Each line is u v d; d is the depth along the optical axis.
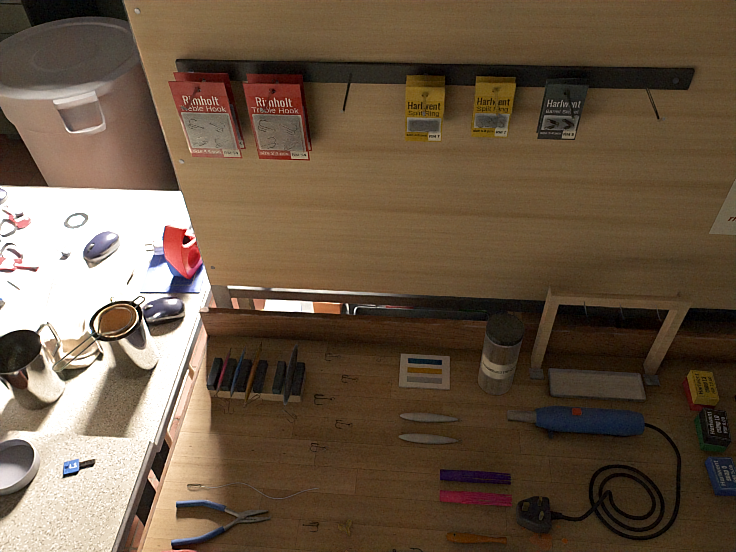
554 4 0.783
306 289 1.252
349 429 1.098
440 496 0.997
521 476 1.031
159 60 0.887
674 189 0.967
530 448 1.064
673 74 0.827
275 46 0.856
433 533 0.974
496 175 0.978
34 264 1.477
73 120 2.146
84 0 2.978
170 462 1.066
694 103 0.862
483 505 1.001
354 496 1.017
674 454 1.049
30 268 1.468
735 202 0.974
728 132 0.889
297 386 1.115
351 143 0.959
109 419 1.194
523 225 1.046
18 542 0.984
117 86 2.126
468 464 1.048
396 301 1.241
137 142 2.340
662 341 1.083
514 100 0.883
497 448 1.066
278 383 1.120
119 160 2.323
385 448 1.072
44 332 1.317
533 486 1.019
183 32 0.854
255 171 1.014
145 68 0.898
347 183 1.015
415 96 0.835
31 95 2.051
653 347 1.121
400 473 1.041
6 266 1.464
